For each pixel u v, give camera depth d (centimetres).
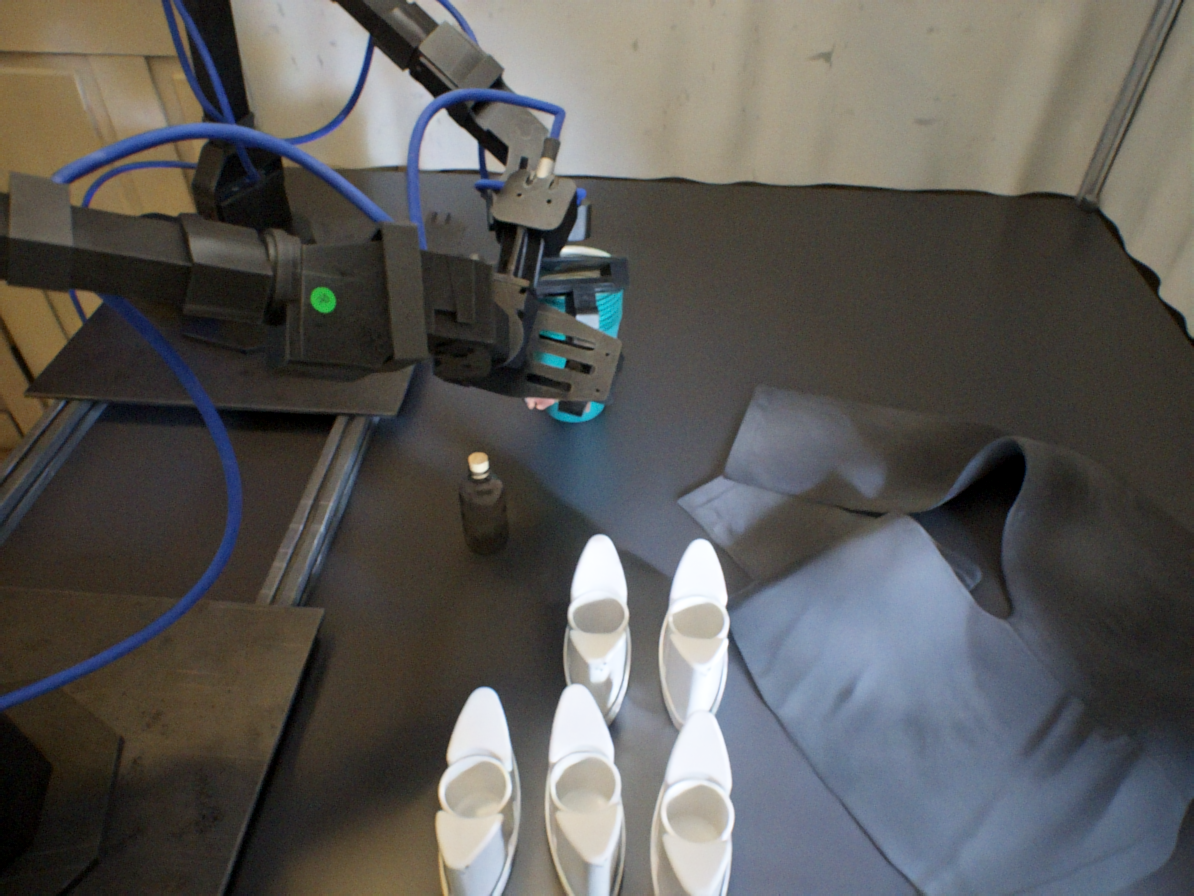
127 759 59.3
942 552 76.0
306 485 83.6
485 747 56.6
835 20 114.5
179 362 43.2
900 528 74.9
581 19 117.2
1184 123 105.9
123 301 41.2
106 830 55.6
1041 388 95.3
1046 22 113.1
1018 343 101.3
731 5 113.9
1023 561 76.1
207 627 67.2
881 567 72.3
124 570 75.9
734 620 70.4
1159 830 58.0
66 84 150.2
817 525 79.9
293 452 86.9
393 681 68.0
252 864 57.8
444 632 71.4
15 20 143.2
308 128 130.4
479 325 46.8
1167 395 94.5
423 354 44.2
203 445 87.6
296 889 56.7
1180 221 108.2
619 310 82.9
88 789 56.8
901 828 59.6
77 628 67.0
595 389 56.8
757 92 122.2
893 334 102.4
